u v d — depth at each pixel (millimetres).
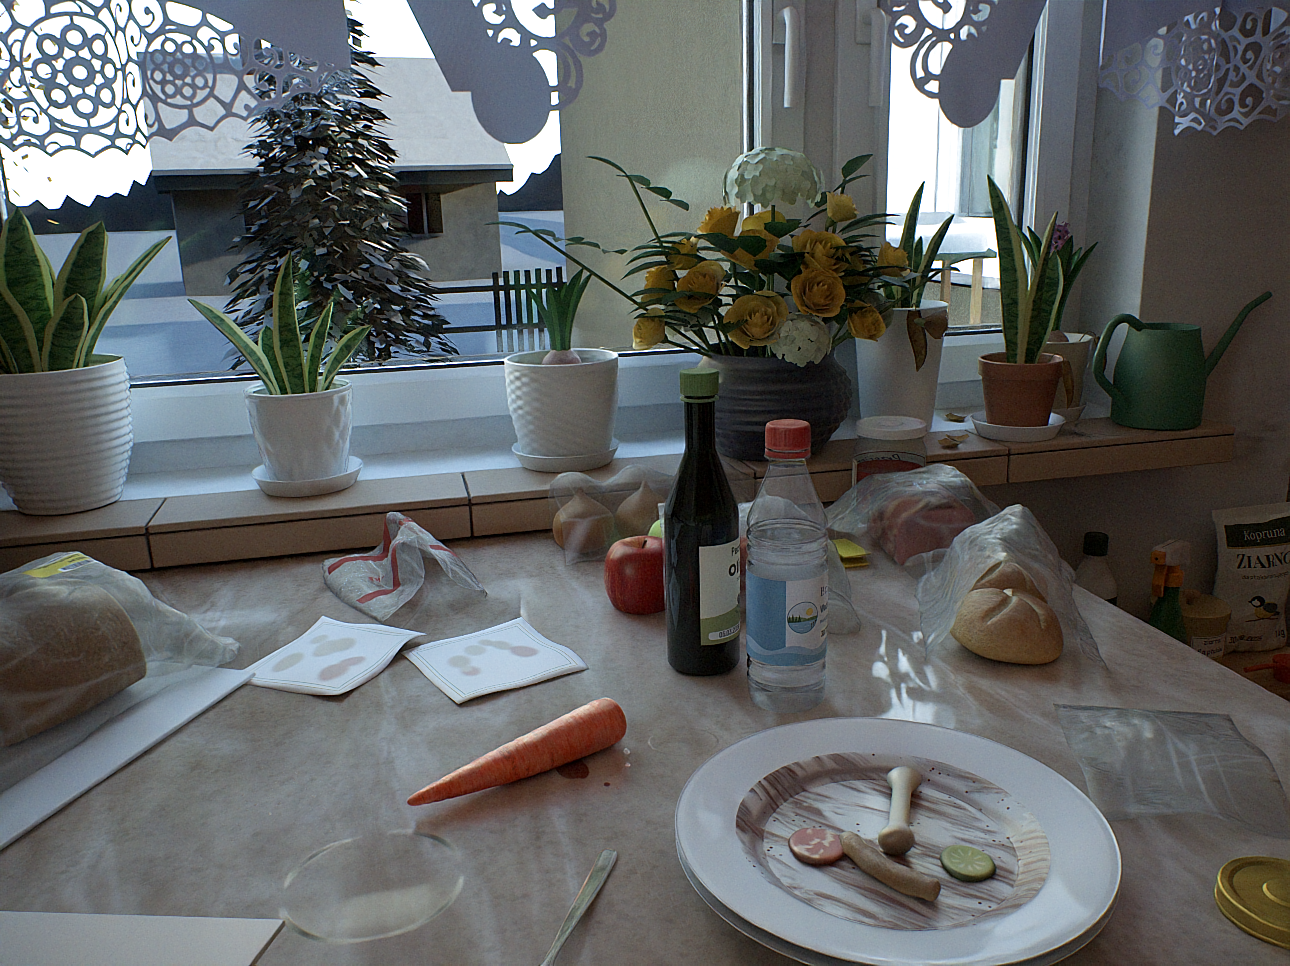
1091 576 1550
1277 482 1663
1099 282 1607
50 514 1204
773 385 1293
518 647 950
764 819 653
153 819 703
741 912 545
